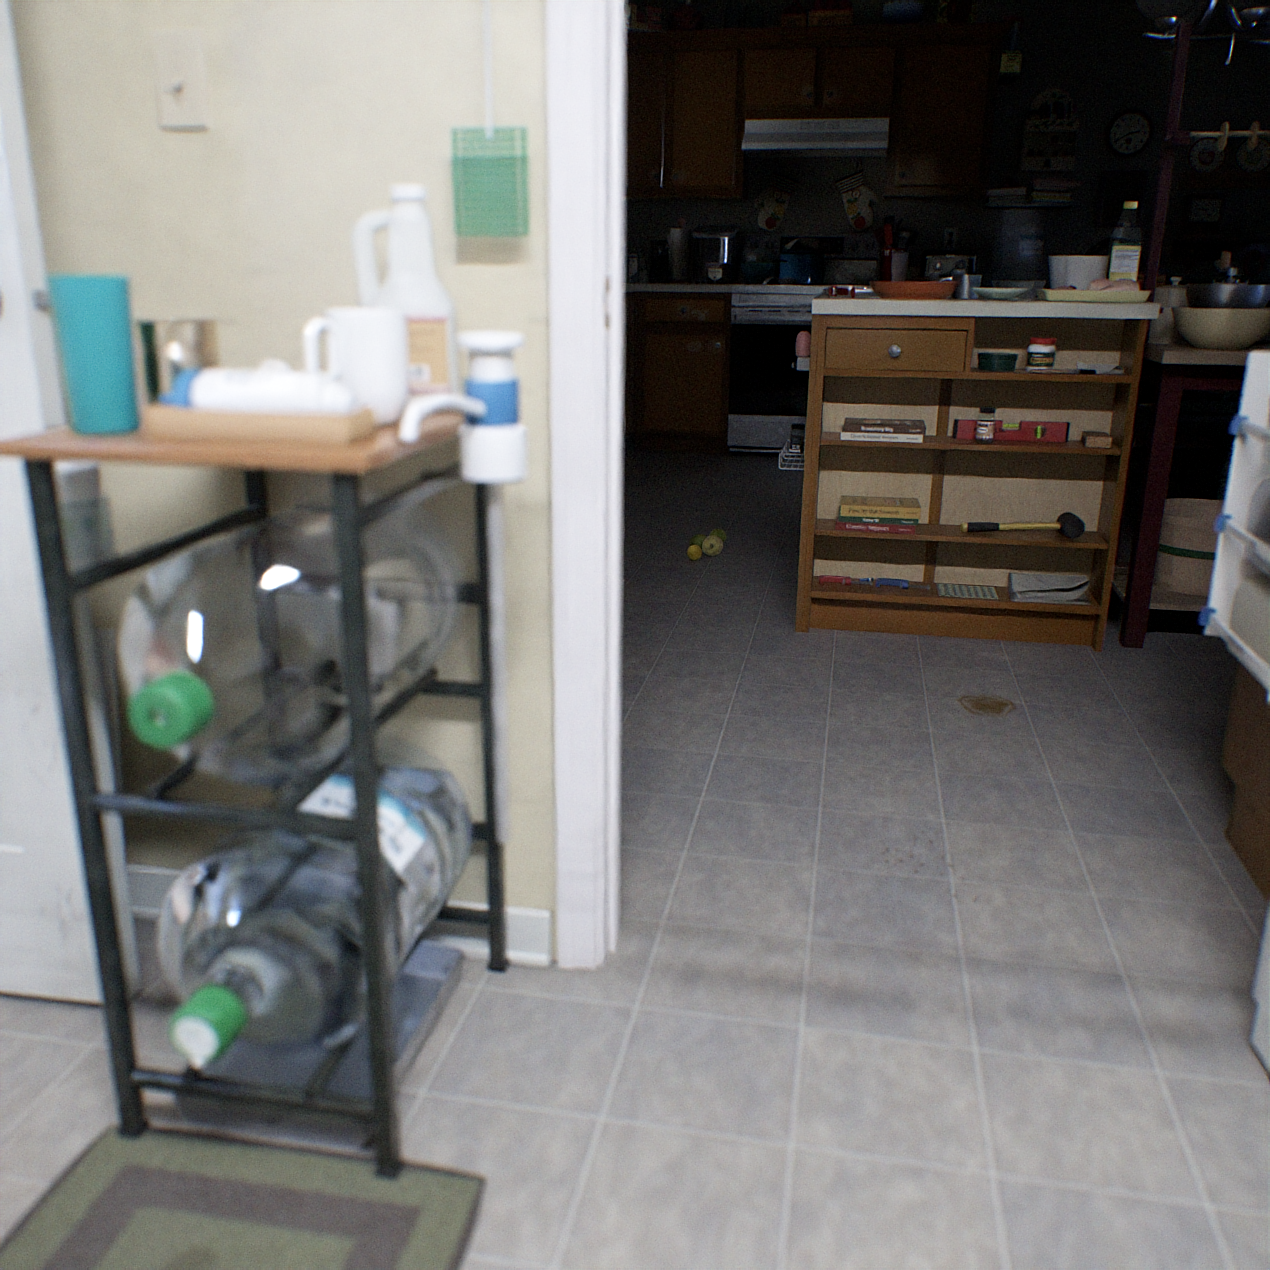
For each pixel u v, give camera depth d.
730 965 1.713
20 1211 1.256
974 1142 1.368
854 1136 1.376
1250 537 1.780
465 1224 1.237
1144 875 1.982
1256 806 1.975
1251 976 1.698
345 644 1.116
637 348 6.388
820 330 3.052
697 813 2.194
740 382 6.256
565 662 1.559
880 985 1.669
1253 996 1.649
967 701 2.782
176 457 1.080
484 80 1.378
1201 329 2.923
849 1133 1.381
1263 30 4.410
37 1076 1.465
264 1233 1.223
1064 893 1.922
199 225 1.497
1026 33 6.126
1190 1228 1.248
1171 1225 1.251
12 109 1.267
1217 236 6.131
